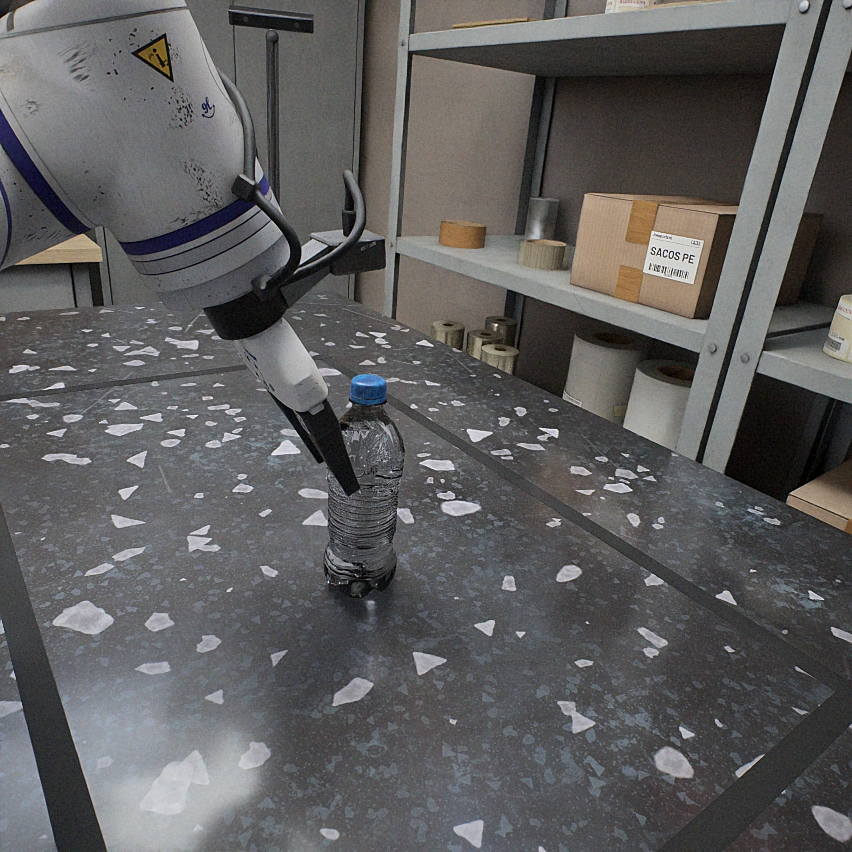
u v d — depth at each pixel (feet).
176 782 1.369
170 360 3.701
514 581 2.094
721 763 1.523
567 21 3.440
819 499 3.002
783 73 2.631
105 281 6.648
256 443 2.839
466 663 1.749
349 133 7.544
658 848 1.323
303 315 4.800
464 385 3.718
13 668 1.607
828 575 2.269
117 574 1.966
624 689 1.710
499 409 3.428
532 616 1.946
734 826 1.379
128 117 1.104
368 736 1.513
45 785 1.338
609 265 3.704
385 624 1.862
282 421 3.069
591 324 5.554
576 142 5.344
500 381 3.830
